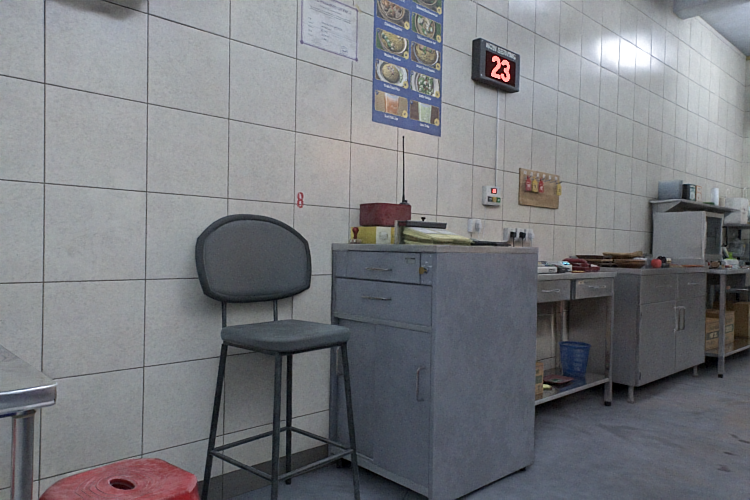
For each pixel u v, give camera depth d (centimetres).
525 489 229.6
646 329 365.3
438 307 203.2
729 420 332.5
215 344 210.4
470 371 217.1
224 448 203.4
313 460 243.4
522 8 345.7
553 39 371.6
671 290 393.6
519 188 347.5
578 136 398.7
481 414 222.6
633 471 251.6
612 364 370.1
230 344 196.1
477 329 219.6
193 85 202.2
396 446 217.0
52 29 171.7
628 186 457.3
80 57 177.0
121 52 185.3
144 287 192.0
